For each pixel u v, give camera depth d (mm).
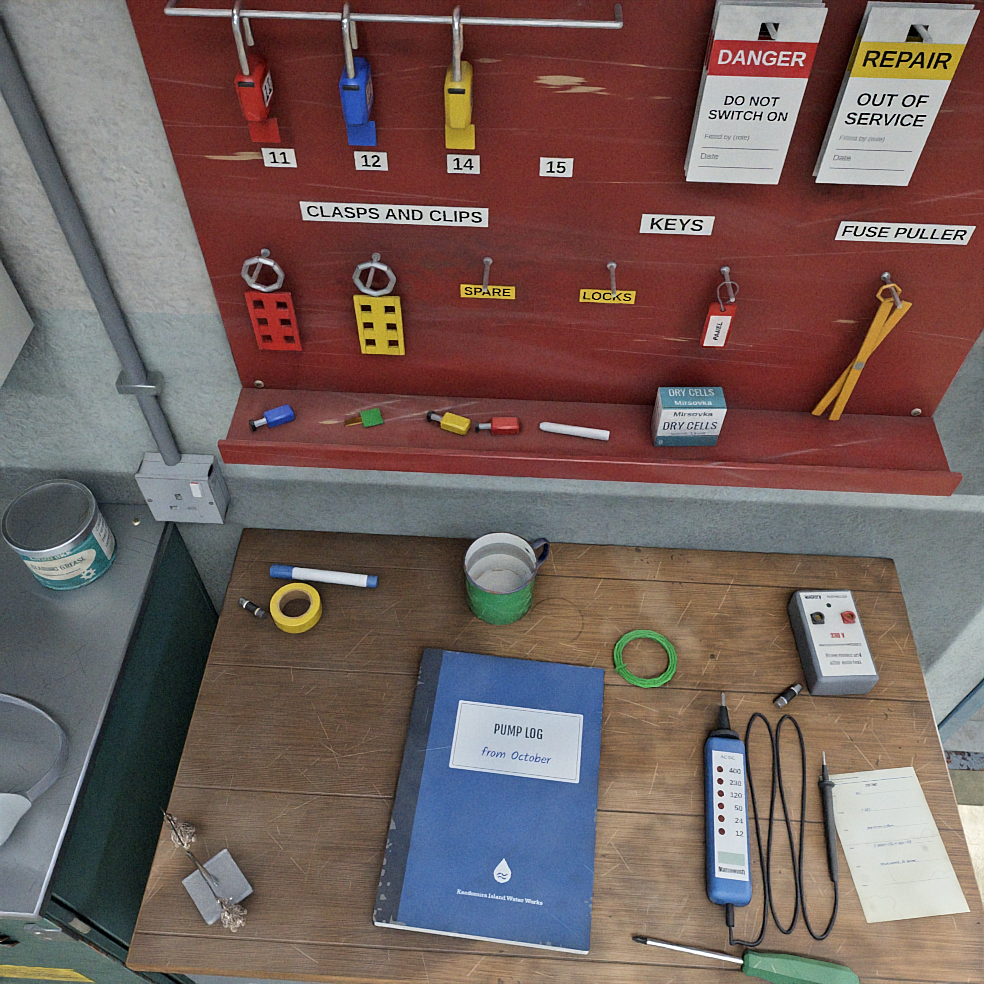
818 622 1043
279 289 846
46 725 970
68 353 948
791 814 955
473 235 786
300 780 976
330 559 1149
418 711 1005
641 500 1093
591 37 646
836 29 632
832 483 878
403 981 859
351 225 784
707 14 629
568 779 959
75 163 767
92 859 990
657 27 638
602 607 1108
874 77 633
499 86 678
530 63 663
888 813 956
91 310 898
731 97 645
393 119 704
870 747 1000
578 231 776
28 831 903
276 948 875
